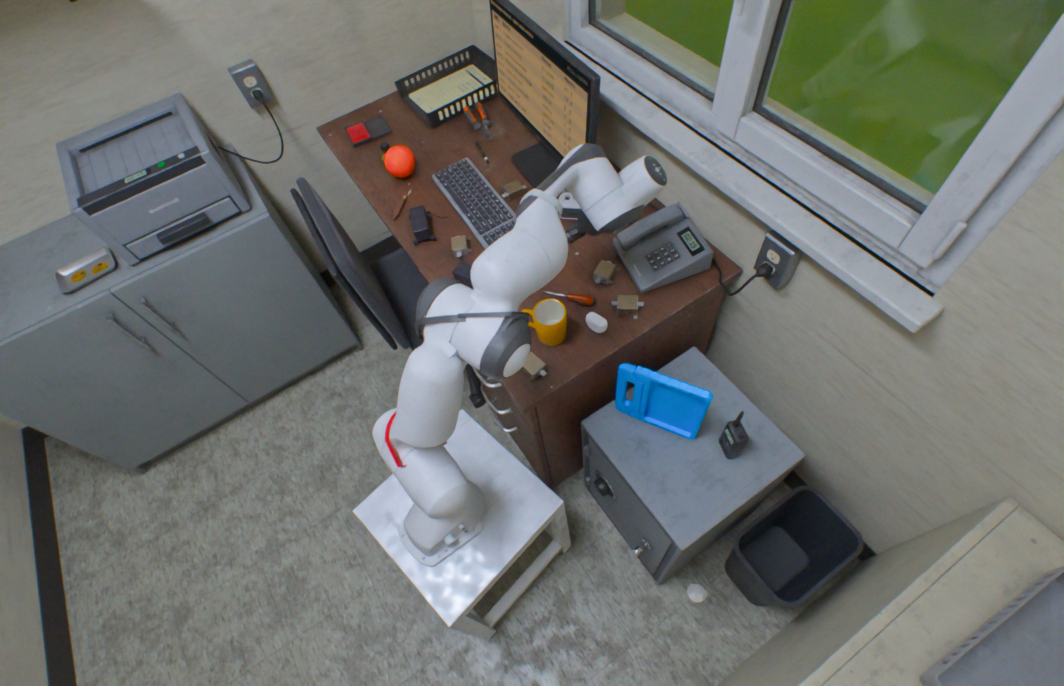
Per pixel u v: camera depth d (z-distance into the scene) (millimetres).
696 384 1444
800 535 1669
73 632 1797
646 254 1420
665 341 1488
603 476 1533
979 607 976
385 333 1605
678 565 1516
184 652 1729
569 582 1723
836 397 1372
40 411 1636
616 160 1670
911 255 991
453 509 1001
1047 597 970
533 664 1613
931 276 1003
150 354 1711
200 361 1839
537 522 1309
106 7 1425
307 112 1901
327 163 2075
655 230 1439
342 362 2266
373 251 2497
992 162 799
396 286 1849
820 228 1109
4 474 1928
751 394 1716
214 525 1944
